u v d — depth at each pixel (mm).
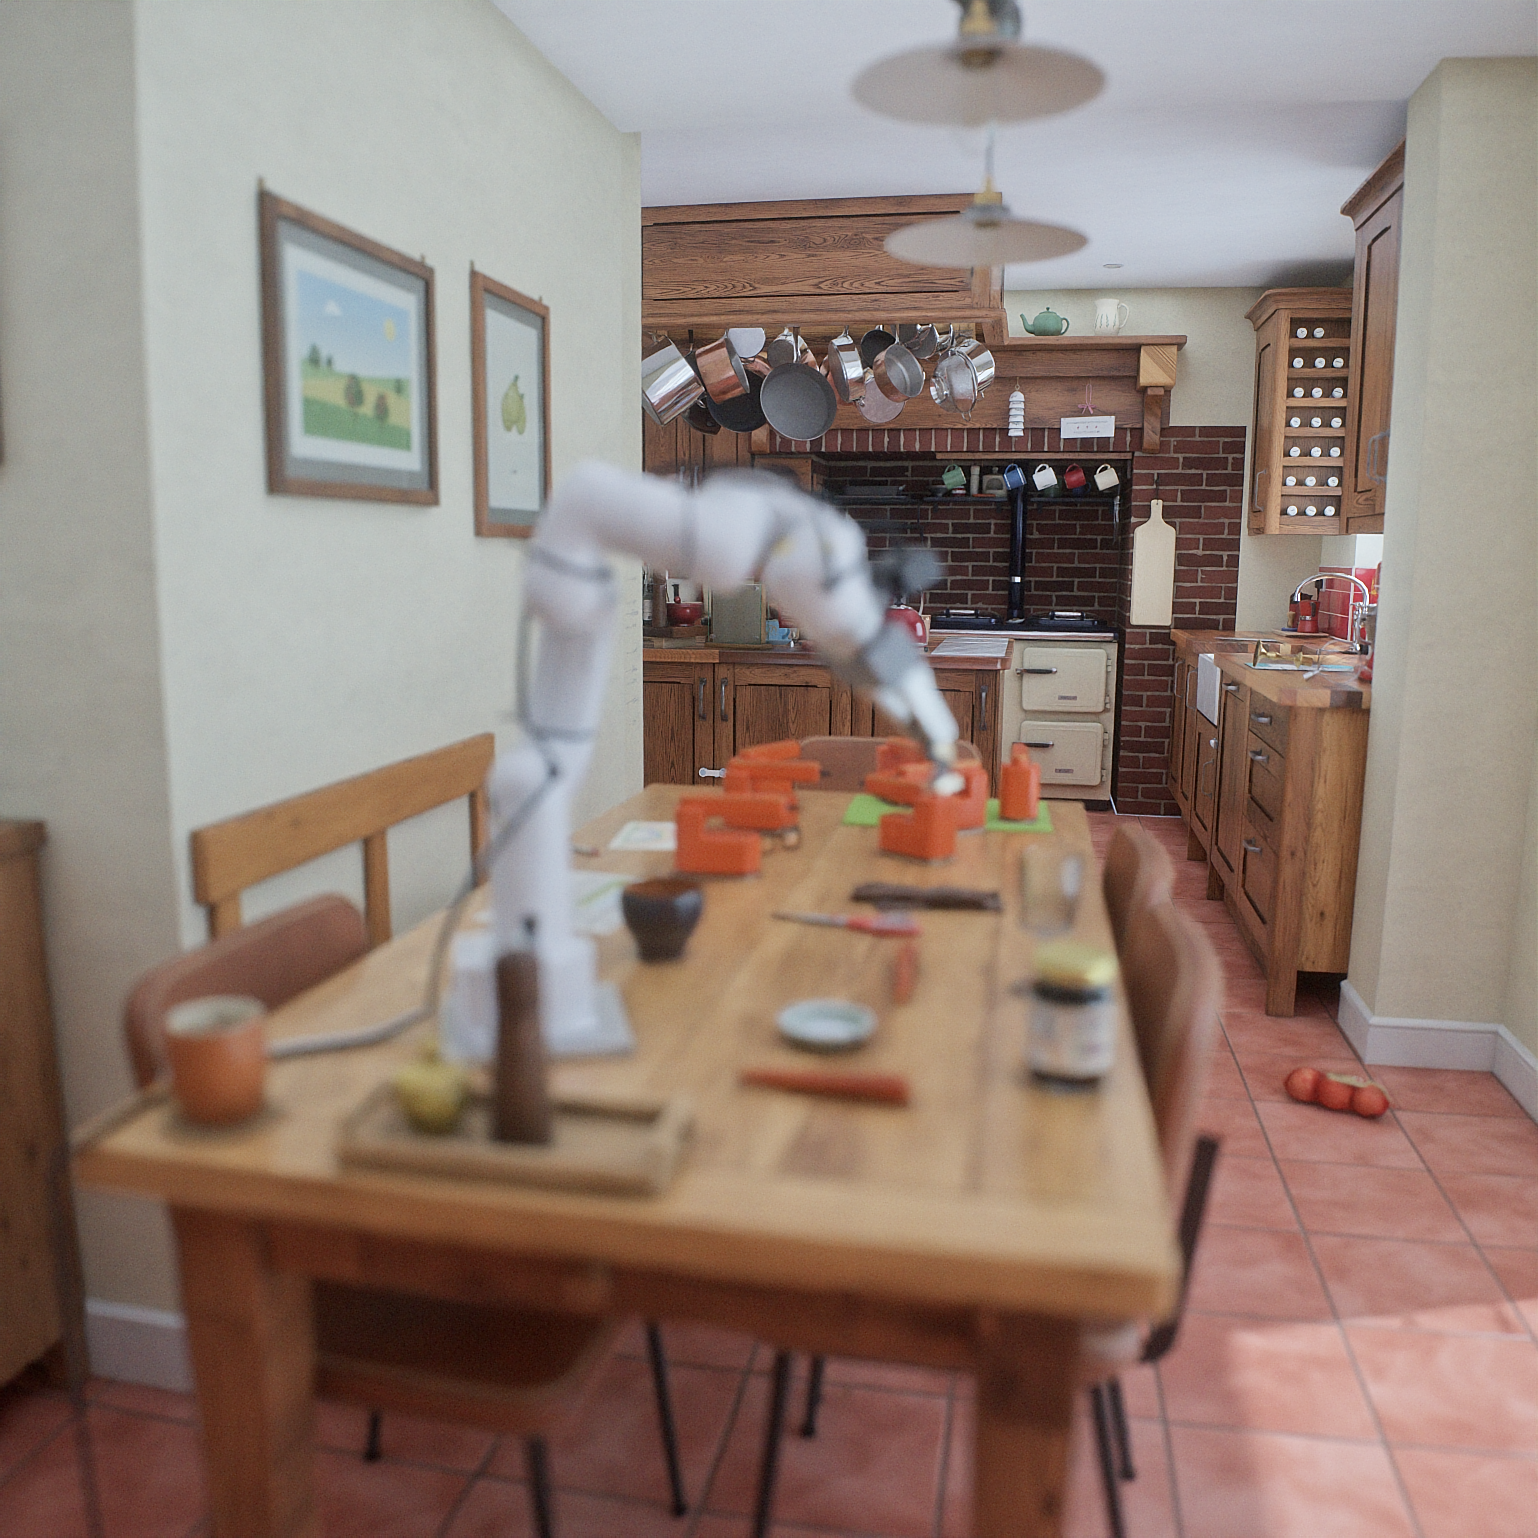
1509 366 2956
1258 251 5234
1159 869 1788
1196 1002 1262
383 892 2370
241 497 1920
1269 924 3628
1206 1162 1350
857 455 6666
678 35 2876
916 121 1616
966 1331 1020
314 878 2172
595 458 3487
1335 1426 1873
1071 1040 1193
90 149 1661
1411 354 3124
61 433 1734
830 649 1277
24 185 1688
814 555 1231
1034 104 1566
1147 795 6396
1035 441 6234
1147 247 5222
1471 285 2945
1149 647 6285
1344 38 2798
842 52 2971
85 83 1648
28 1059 1821
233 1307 1144
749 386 5081
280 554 2030
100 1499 1697
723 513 1245
